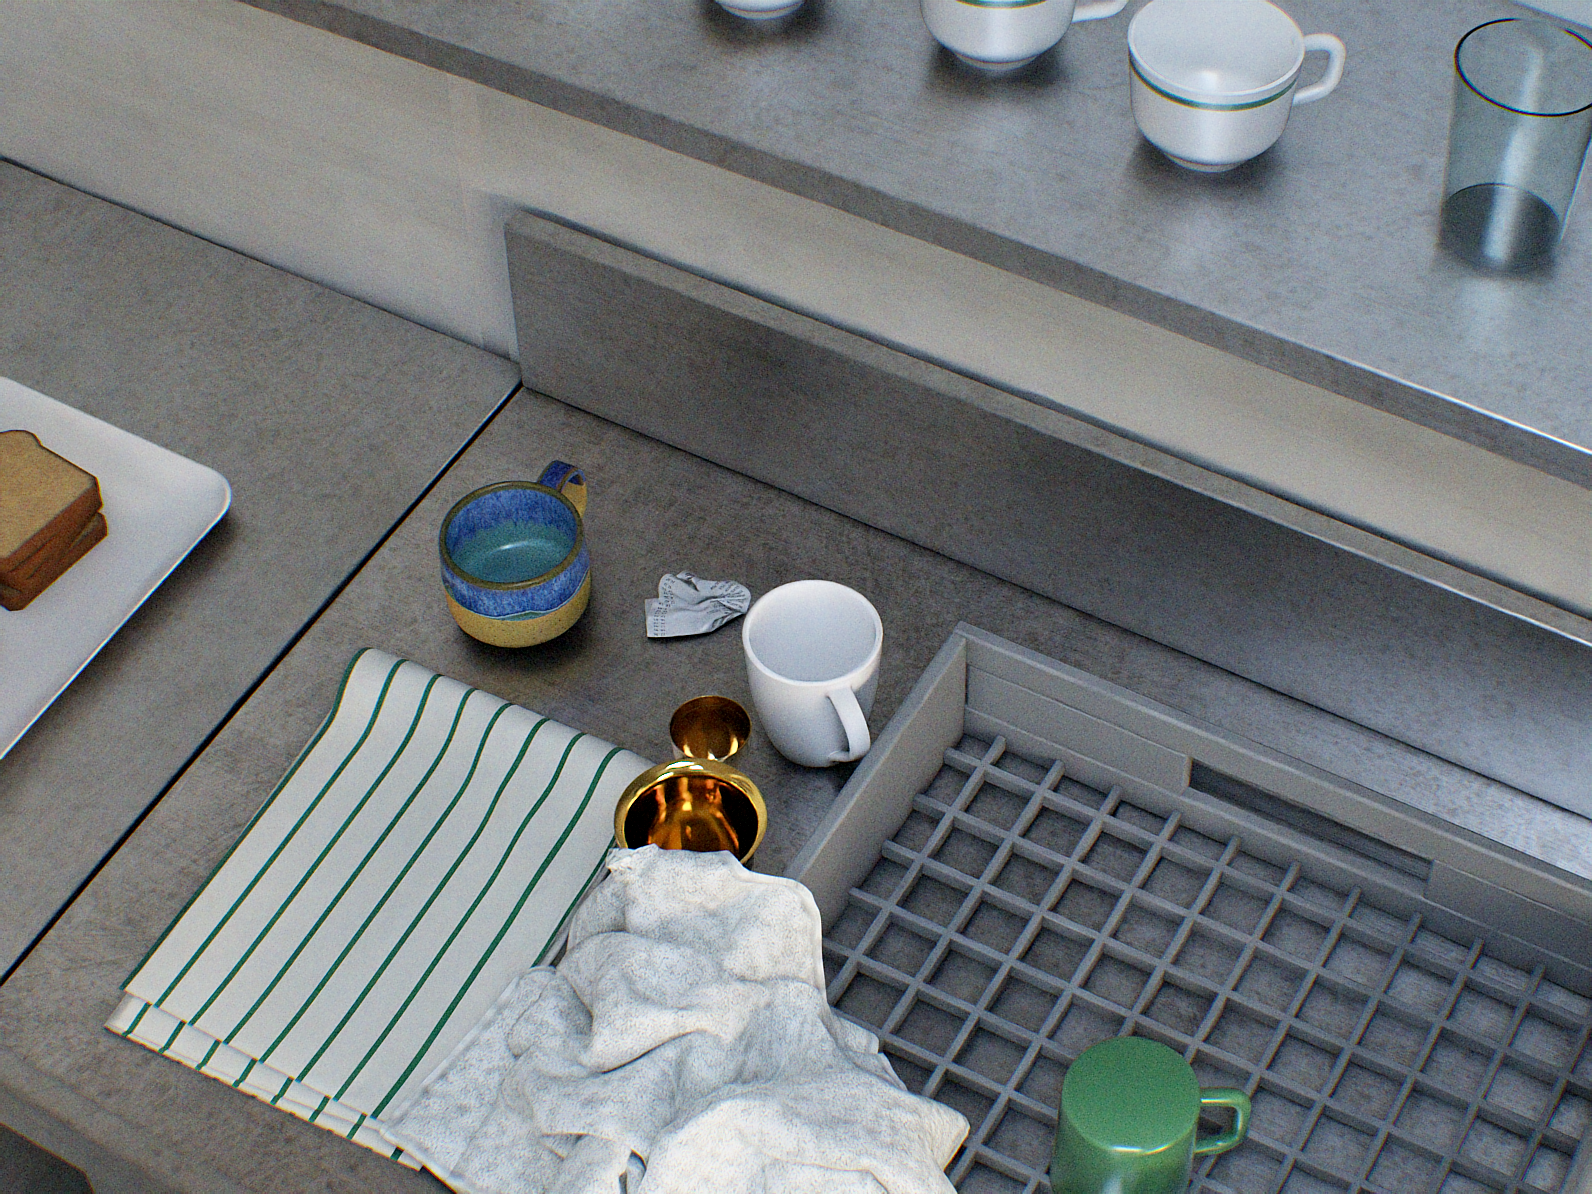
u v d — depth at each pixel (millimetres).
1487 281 1297
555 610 1883
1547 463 1242
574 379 2047
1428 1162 1644
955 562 1964
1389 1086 1680
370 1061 1701
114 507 2011
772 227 1869
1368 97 1386
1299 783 1718
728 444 2006
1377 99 1385
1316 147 1361
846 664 1856
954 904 1777
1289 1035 1706
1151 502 1818
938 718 1797
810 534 1984
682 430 2022
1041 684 1784
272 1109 1687
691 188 1883
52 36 2139
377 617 1943
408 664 1883
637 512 2001
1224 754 1737
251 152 2110
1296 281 1298
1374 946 1741
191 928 1765
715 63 1412
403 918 1771
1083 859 1791
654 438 2049
